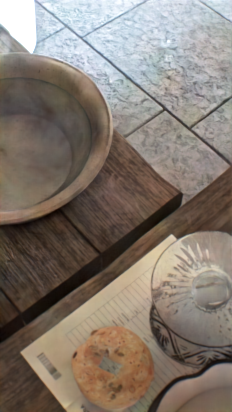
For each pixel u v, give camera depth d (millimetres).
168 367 592
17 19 1914
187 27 2208
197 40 2158
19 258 685
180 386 501
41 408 566
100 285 660
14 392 578
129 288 656
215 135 1861
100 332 596
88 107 729
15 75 778
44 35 2197
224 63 2075
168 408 496
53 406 567
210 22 2225
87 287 660
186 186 1735
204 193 741
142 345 584
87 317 634
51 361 600
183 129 1880
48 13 2284
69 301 647
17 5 1870
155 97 1974
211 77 2030
